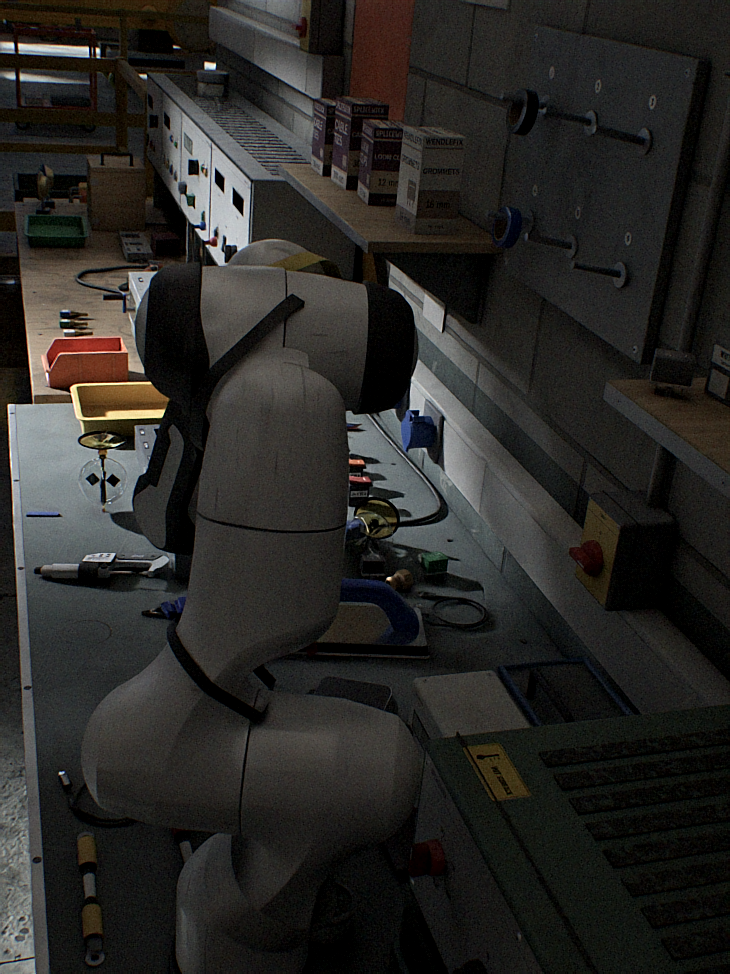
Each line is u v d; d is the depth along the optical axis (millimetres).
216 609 821
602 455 1550
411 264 1852
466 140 1946
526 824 917
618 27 1458
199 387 838
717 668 1318
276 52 2999
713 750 1024
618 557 1372
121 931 1157
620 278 1439
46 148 6701
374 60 2393
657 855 893
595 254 1505
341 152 2101
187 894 915
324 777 835
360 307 881
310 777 835
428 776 1000
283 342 873
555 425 1680
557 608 1593
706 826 932
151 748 837
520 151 1706
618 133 1357
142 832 1285
